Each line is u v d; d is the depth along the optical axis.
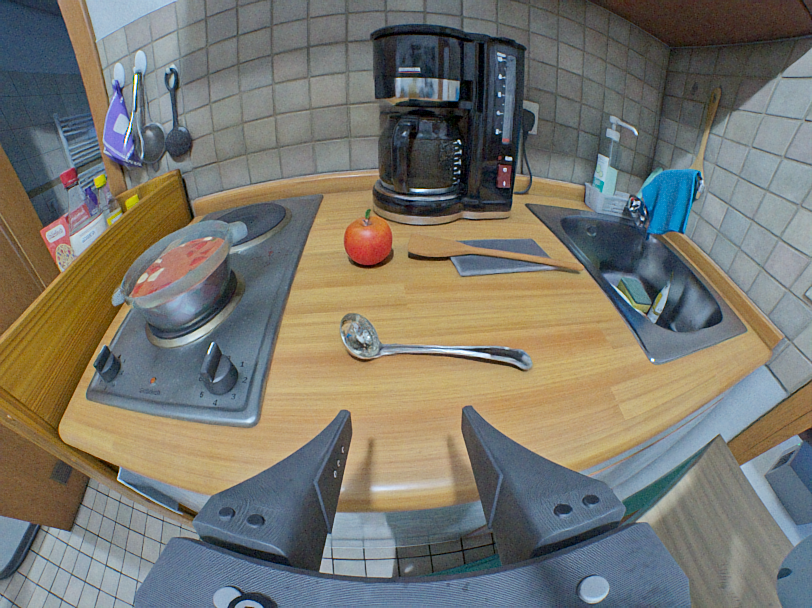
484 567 0.591
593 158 0.566
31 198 0.657
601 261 0.622
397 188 0.409
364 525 0.325
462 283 0.355
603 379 0.244
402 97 0.338
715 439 0.167
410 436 0.215
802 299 0.168
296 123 0.497
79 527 0.479
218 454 0.191
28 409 0.123
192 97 0.389
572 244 0.440
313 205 0.531
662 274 0.528
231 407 0.222
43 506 0.375
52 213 0.850
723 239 0.353
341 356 0.273
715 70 0.211
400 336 0.292
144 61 0.275
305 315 0.314
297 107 0.473
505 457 0.079
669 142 0.445
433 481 0.188
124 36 0.216
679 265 0.463
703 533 0.102
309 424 0.221
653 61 0.327
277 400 0.236
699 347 0.257
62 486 0.496
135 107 0.318
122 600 0.353
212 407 0.220
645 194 0.498
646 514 0.140
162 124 0.408
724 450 0.152
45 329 0.164
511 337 0.290
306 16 0.323
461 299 0.333
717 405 0.379
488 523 0.075
